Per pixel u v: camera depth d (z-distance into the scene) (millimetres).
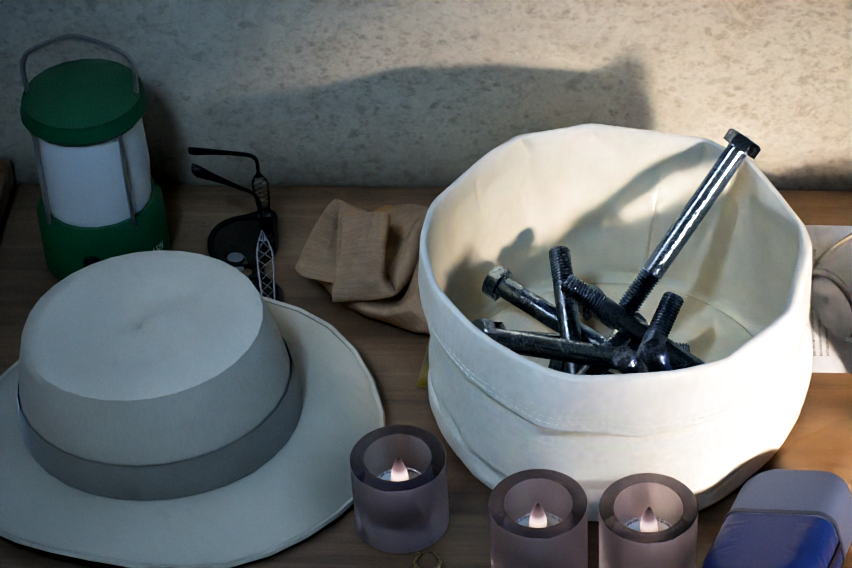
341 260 1853
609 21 1876
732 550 1595
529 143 1779
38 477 1709
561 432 1632
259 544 1678
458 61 1909
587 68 1905
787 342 1640
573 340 1711
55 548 1669
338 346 1791
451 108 1938
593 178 1813
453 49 1903
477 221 1791
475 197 1774
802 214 1937
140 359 1659
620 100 1922
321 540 1691
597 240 1857
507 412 1643
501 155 1769
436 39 1898
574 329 1759
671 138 1775
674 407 1607
